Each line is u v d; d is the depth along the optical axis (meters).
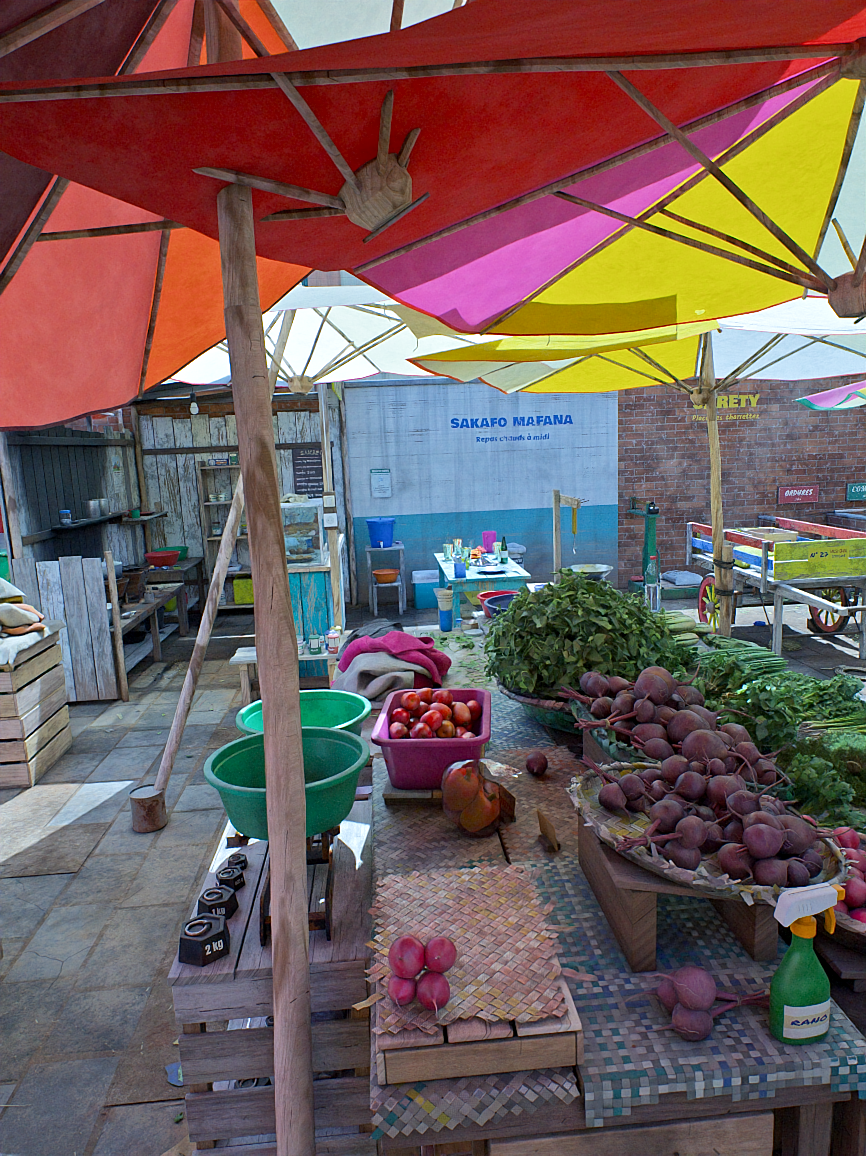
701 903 1.426
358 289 2.870
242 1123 1.446
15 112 0.896
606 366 4.363
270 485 1.218
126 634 6.711
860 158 1.747
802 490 8.570
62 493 6.018
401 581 7.928
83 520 6.185
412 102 1.122
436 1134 1.046
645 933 1.237
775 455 8.496
